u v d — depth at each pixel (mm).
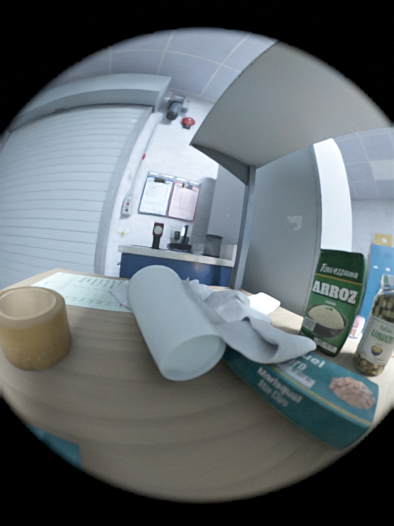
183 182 1170
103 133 729
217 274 641
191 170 1180
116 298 265
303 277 381
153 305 136
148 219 1128
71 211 790
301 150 353
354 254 134
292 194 427
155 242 564
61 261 811
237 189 773
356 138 594
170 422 62
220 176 997
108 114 674
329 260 177
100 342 131
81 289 256
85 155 726
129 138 826
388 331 60
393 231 1045
